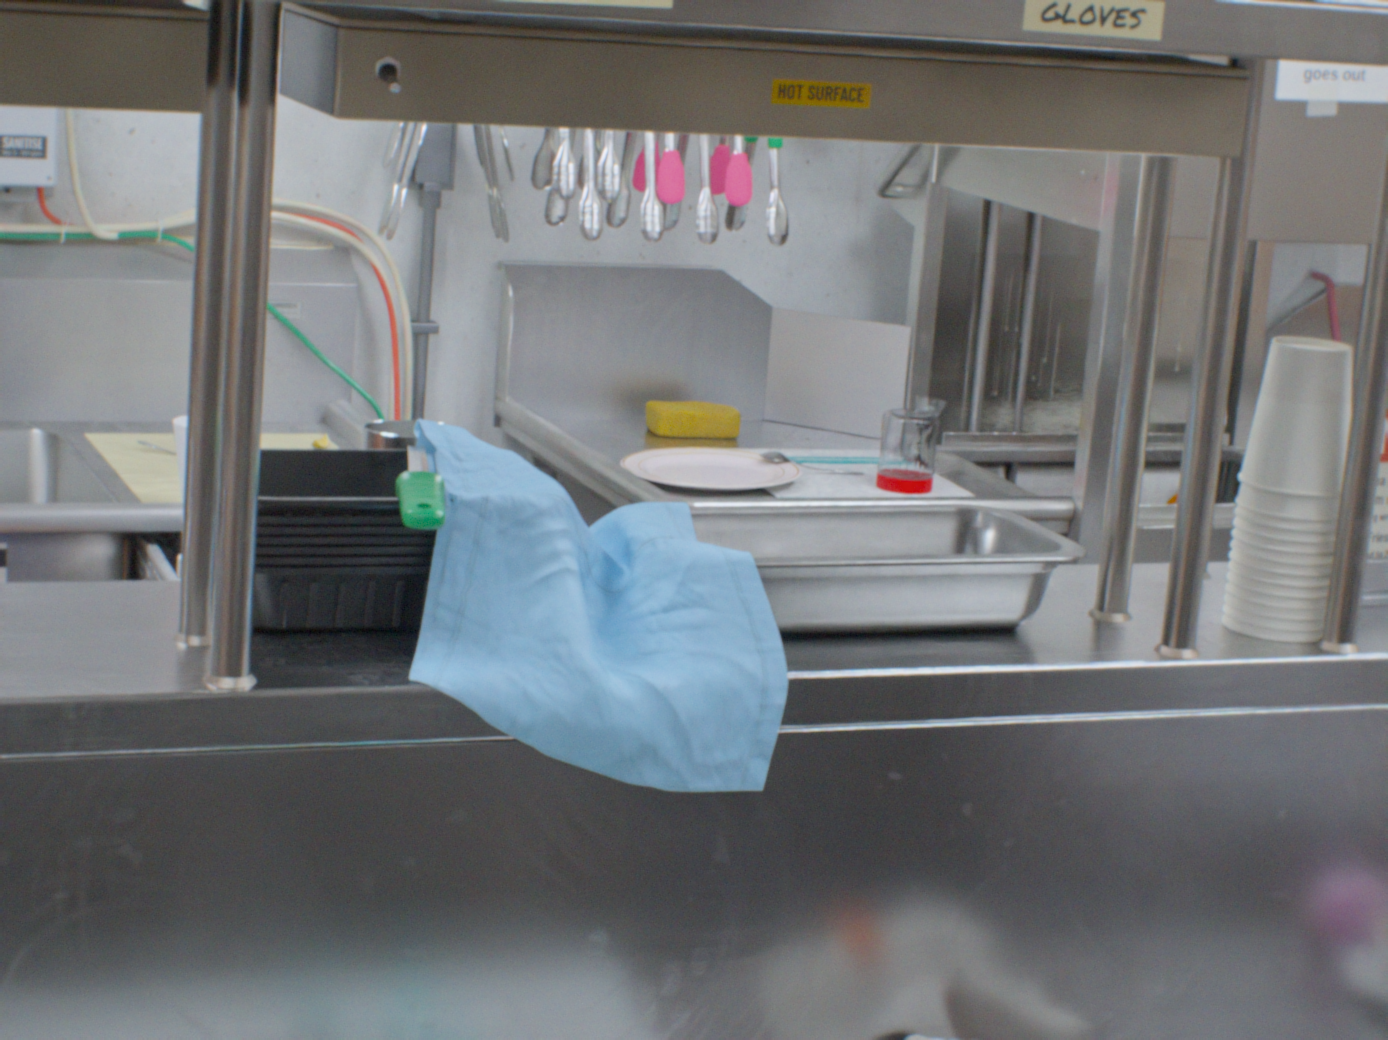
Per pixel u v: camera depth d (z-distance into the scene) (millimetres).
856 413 4769
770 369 4822
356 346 4603
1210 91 1990
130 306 4385
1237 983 2194
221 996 1894
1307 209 4230
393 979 1936
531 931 1966
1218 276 2062
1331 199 4241
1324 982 2224
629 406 4751
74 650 1911
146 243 4435
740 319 4788
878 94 1900
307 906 1902
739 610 2002
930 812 2059
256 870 1883
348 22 1761
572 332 4685
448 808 1922
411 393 4612
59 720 1811
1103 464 4196
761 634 1998
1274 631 2188
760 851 2016
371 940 1924
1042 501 4203
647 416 4682
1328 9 1900
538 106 1818
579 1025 1996
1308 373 2154
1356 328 5234
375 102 1779
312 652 1951
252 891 1885
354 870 1908
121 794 1838
